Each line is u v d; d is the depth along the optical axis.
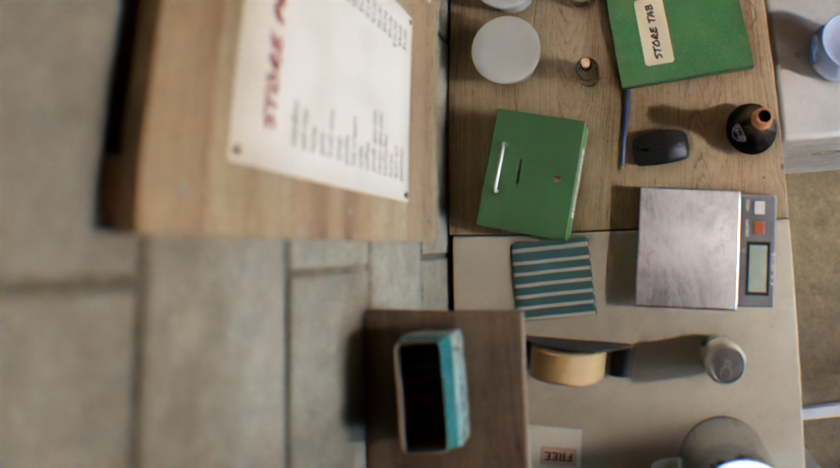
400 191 0.795
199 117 0.409
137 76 0.366
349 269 0.724
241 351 0.485
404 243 0.900
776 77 1.172
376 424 0.692
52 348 0.305
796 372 0.980
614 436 0.987
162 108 0.371
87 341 0.330
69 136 0.336
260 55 0.493
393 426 0.689
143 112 0.358
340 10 0.654
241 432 0.467
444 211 1.113
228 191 0.435
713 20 1.144
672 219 1.032
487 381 0.693
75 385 0.317
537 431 0.995
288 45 0.540
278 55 0.522
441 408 0.689
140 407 0.367
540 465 0.979
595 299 1.053
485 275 1.085
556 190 1.027
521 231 1.015
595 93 1.150
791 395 0.971
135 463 0.356
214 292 0.460
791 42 1.183
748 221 1.026
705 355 0.918
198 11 0.415
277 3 0.524
